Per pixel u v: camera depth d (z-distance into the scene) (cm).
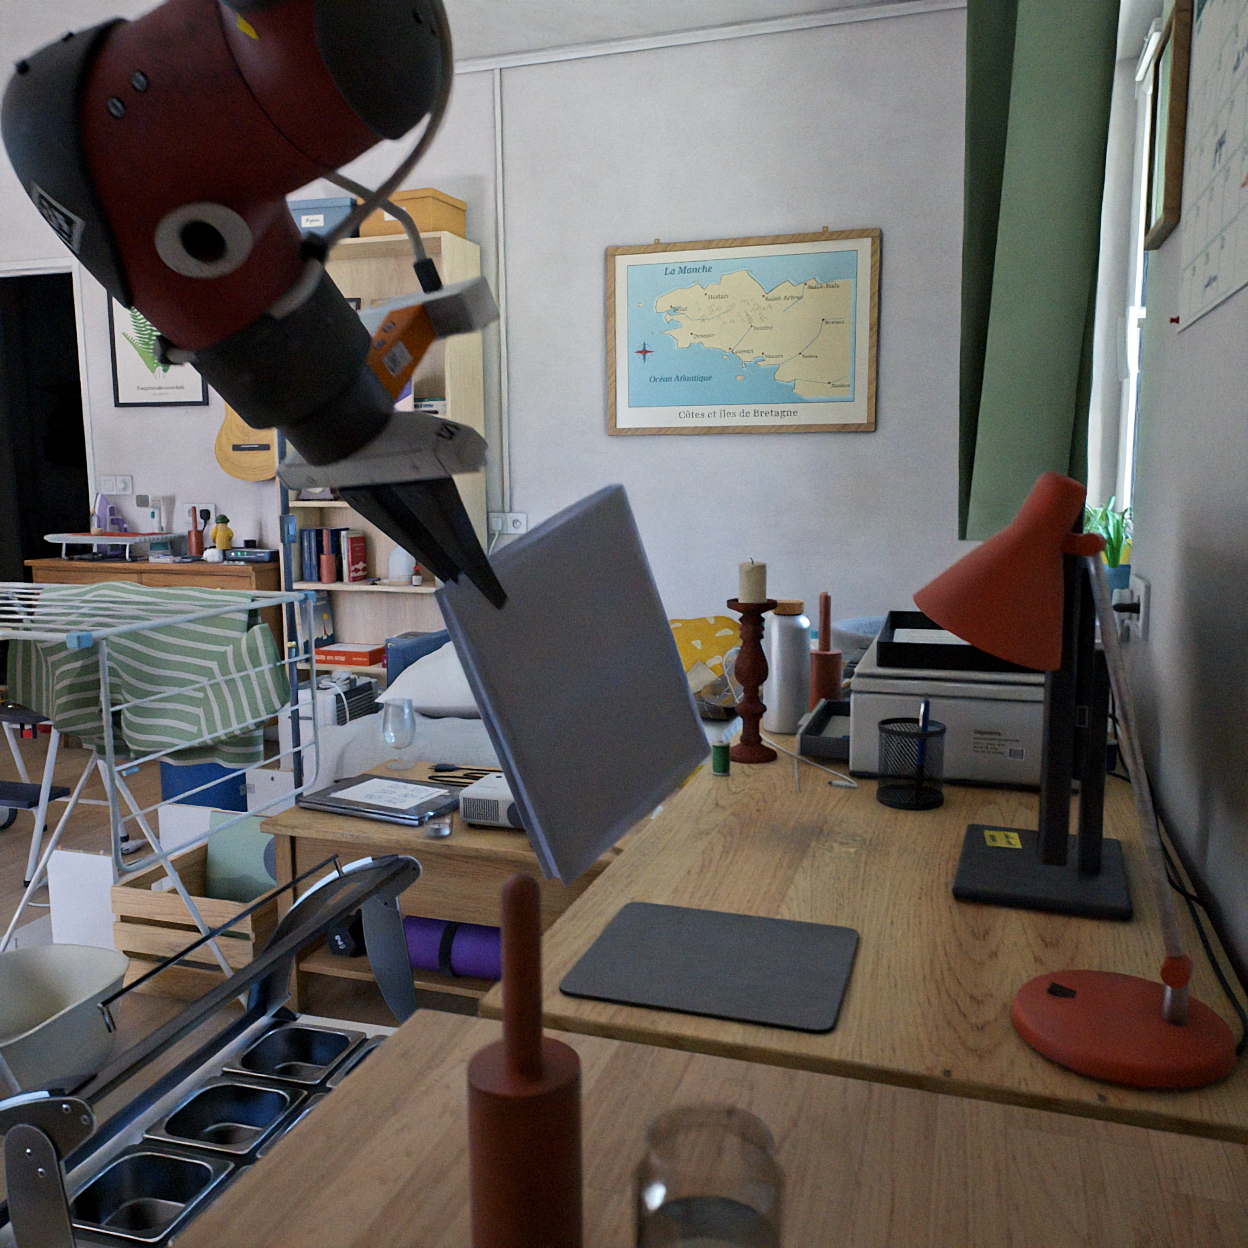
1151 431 158.7
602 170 396.5
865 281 372.5
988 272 168.5
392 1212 61.6
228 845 267.6
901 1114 70.6
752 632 154.0
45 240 476.6
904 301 370.2
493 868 215.0
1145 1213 61.2
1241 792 96.7
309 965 231.7
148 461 475.0
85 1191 145.9
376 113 43.6
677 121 386.0
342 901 162.2
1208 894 108.8
